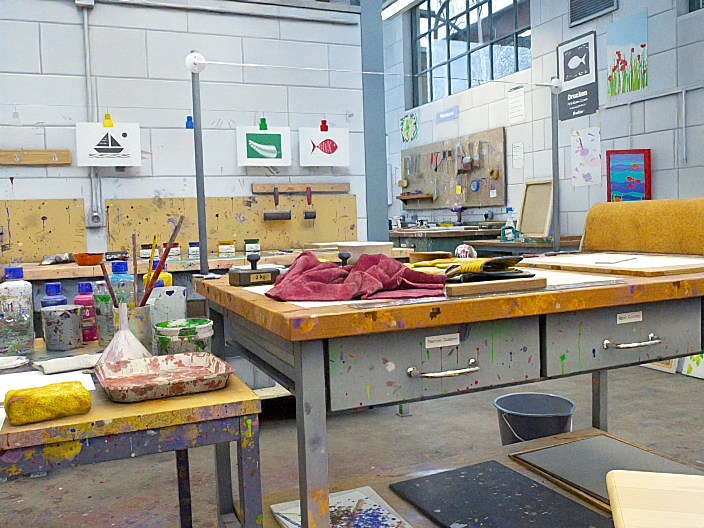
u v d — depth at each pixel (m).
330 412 1.091
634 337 1.337
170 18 3.307
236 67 3.455
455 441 2.873
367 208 3.800
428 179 6.781
